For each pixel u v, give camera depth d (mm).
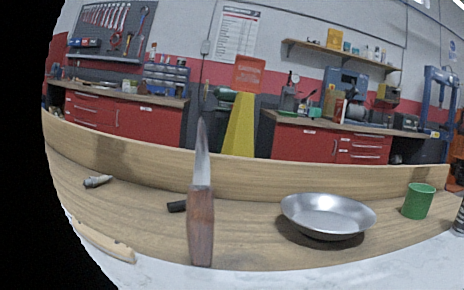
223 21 2450
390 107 3173
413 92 3290
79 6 1763
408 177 554
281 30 2659
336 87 2760
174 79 2264
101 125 1570
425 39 3317
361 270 247
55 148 285
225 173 422
